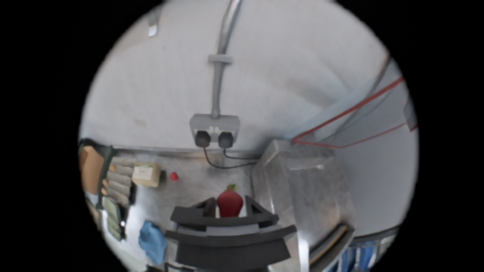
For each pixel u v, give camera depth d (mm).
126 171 211
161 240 145
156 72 107
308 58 136
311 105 269
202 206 86
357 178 251
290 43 111
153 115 200
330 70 149
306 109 284
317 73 168
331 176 327
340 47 74
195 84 175
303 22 54
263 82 201
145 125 215
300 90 222
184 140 334
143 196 216
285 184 191
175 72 131
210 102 229
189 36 73
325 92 219
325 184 319
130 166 229
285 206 179
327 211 244
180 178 336
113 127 125
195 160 404
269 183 260
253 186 389
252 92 224
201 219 56
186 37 72
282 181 203
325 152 303
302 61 147
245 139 390
